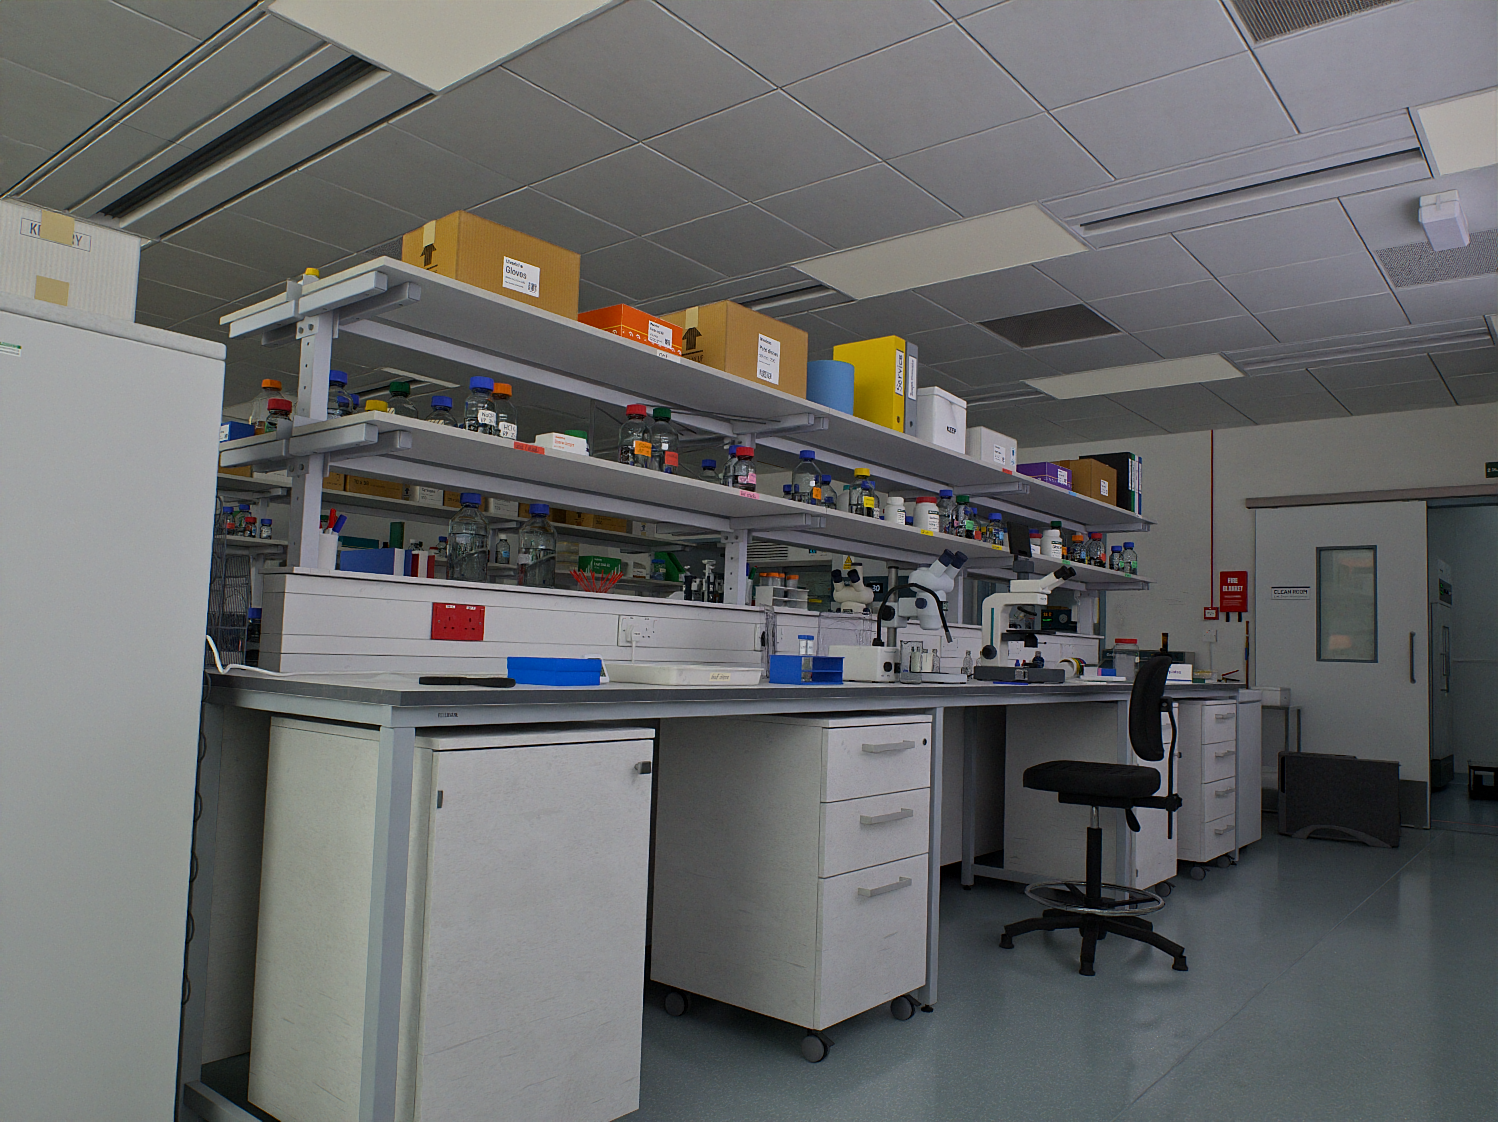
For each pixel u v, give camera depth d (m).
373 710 1.728
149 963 1.836
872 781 2.720
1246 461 7.607
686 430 3.648
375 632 2.454
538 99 3.384
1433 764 8.794
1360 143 3.469
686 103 3.378
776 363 3.172
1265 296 4.941
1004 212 4.125
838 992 2.585
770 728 2.685
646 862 2.089
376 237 4.599
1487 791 8.342
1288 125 3.373
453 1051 1.737
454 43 3.082
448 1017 1.732
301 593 2.318
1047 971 3.374
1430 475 6.880
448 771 1.742
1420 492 6.844
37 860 1.709
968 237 4.384
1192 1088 2.470
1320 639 7.188
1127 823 3.764
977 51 3.028
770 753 2.679
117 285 1.845
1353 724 6.993
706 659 3.336
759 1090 2.383
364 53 3.149
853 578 4.253
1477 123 3.314
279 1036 1.974
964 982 3.232
